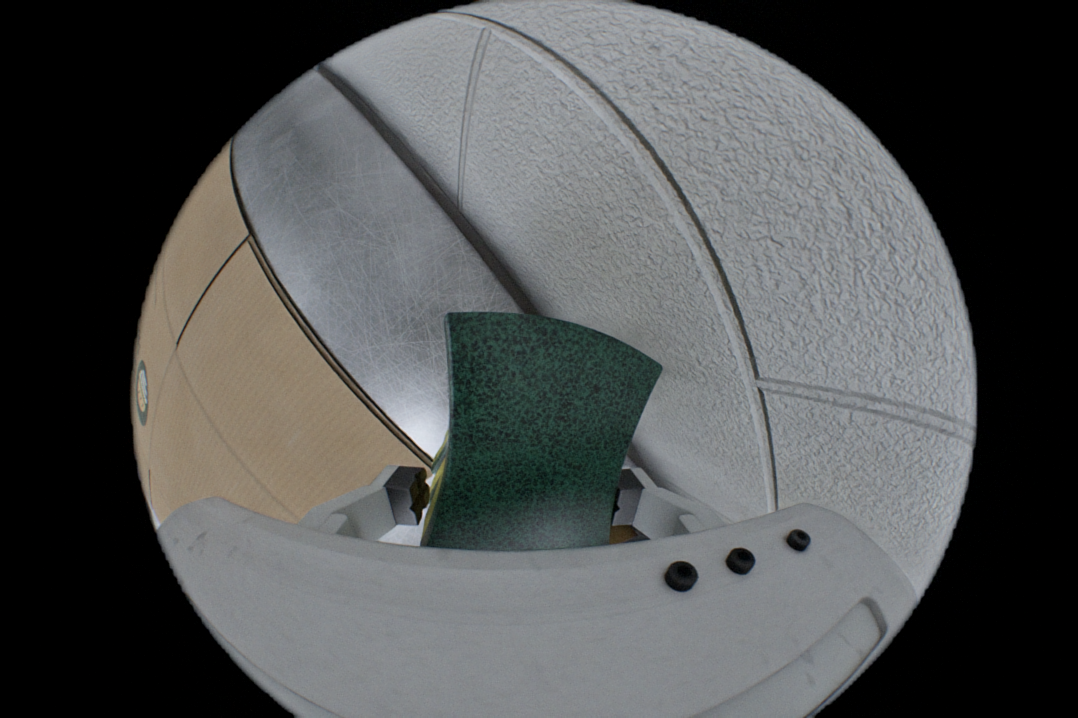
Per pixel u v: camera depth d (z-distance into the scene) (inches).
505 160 4.27
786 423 3.65
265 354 5.56
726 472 6.67
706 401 5.38
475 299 8.04
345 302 6.58
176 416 3.73
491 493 2.73
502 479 2.75
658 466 11.95
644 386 3.20
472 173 5.53
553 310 8.78
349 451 7.19
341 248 6.11
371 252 6.52
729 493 7.35
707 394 5.18
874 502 2.36
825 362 2.40
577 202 4.01
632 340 6.20
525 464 2.81
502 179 4.93
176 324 3.18
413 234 6.86
